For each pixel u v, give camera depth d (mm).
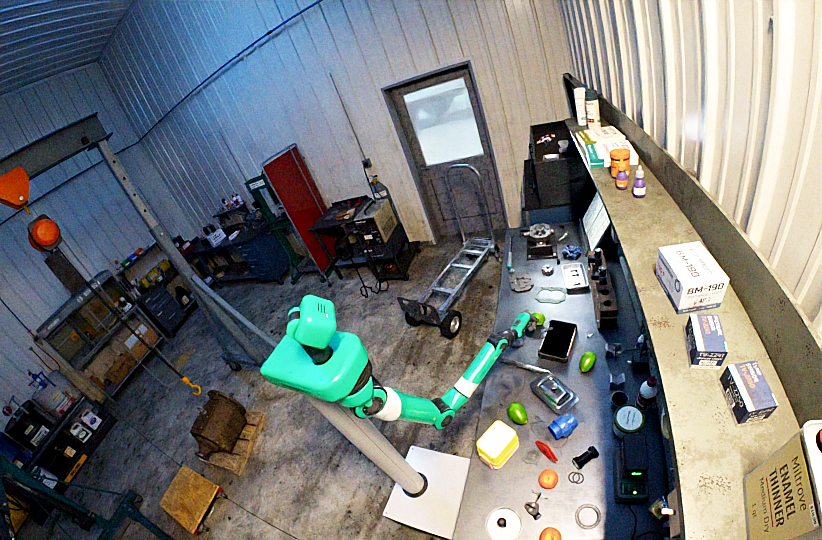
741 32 347
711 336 403
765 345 373
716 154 560
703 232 611
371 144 3637
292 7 2787
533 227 2008
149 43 3419
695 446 333
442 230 4307
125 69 3817
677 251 543
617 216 821
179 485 2128
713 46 443
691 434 349
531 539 810
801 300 321
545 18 2271
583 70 1992
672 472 730
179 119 4199
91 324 3817
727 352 371
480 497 986
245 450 2395
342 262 4200
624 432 908
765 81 330
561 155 2215
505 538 837
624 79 1097
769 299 366
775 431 280
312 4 2666
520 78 2679
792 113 288
